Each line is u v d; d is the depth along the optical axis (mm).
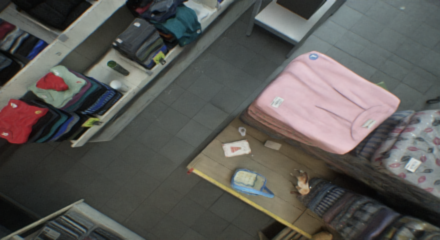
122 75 968
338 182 793
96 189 1252
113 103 920
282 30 1089
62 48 665
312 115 334
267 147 804
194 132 1279
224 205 1243
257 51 1320
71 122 790
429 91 1297
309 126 334
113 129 1169
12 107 647
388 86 1300
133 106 1138
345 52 1318
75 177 1258
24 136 635
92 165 1264
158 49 861
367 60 1314
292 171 796
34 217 1221
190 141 1275
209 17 952
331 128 333
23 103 653
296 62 351
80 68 940
